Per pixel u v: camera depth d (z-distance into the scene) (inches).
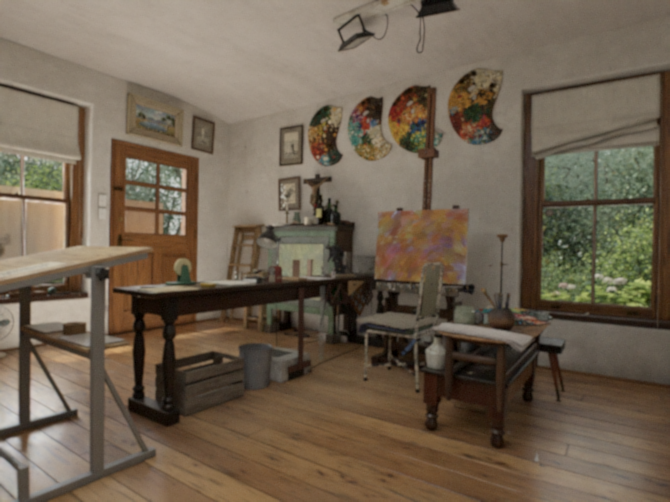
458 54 145.99
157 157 190.64
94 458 65.92
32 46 147.34
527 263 145.33
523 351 105.52
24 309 83.34
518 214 142.44
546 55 137.47
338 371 130.43
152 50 149.87
